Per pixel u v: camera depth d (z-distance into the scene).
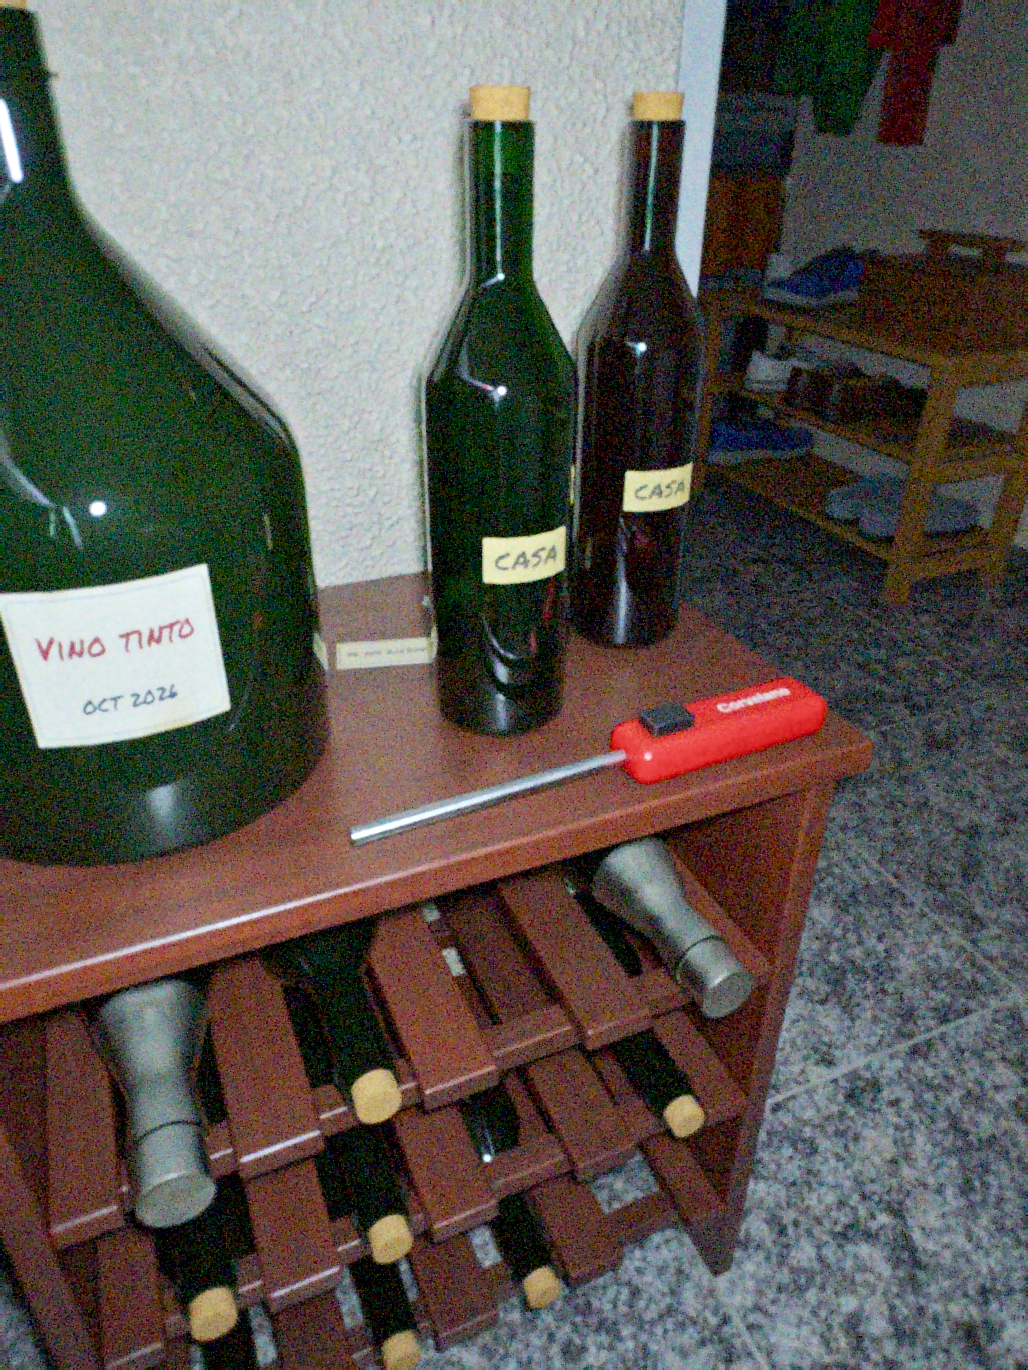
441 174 0.600
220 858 0.430
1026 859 1.215
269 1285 0.552
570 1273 0.681
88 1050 0.539
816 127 2.075
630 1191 0.836
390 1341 0.613
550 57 0.594
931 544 1.858
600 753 0.503
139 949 0.385
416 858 0.431
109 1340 0.528
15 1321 0.745
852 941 1.091
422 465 0.685
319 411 0.638
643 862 0.595
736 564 2.003
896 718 1.496
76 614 0.358
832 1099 0.916
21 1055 0.478
